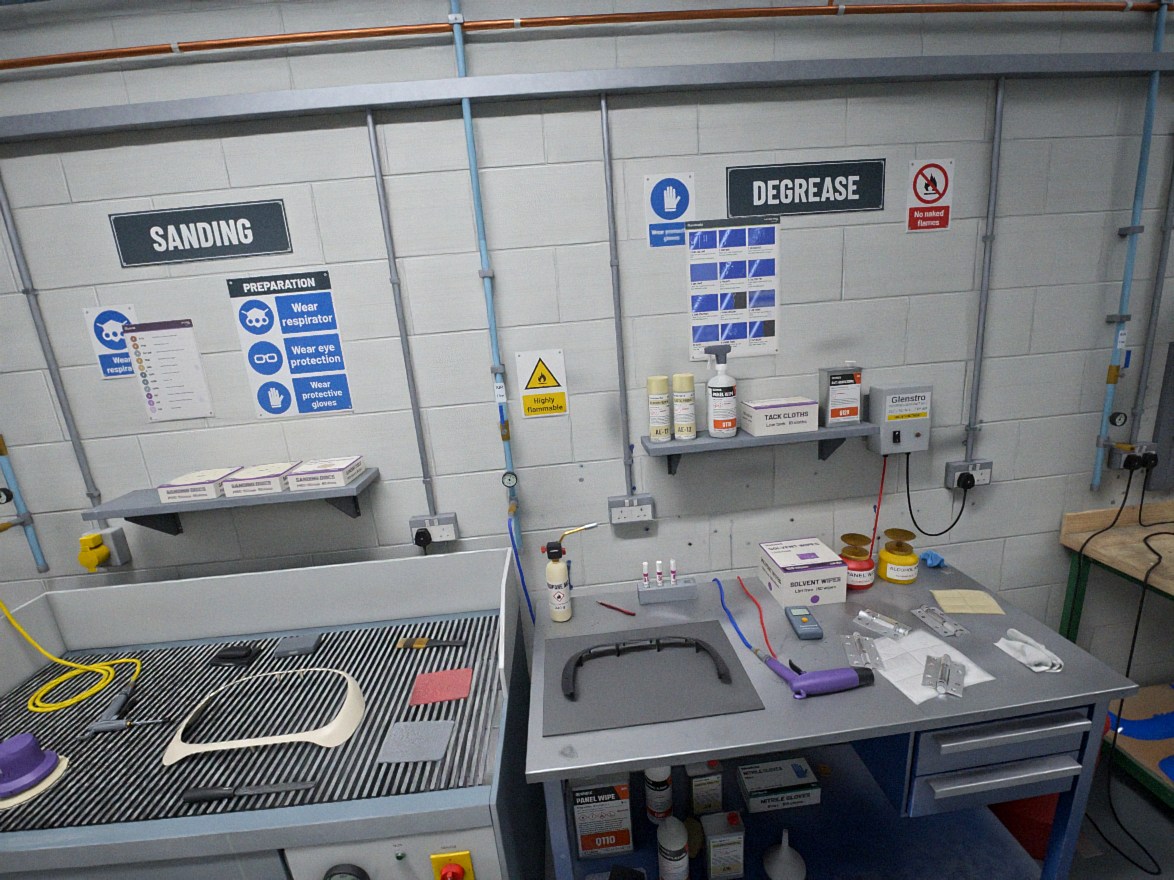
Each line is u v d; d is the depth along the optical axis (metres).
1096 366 1.741
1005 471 1.810
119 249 1.435
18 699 1.401
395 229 1.481
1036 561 1.911
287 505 1.650
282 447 1.605
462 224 1.491
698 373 1.646
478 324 1.561
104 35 1.312
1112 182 1.596
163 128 1.375
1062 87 1.517
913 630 1.412
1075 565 1.852
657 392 1.536
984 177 1.564
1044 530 1.881
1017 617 1.424
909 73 1.433
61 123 1.310
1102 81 1.520
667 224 1.529
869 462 1.763
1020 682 1.190
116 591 1.590
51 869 0.980
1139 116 1.553
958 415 1.746
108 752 1.203
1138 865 1.544
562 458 1.680
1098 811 1.731
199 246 1.449
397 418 1.610
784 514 1.785
